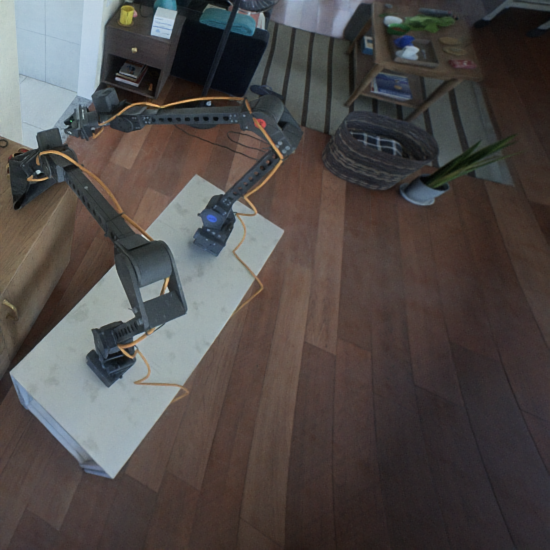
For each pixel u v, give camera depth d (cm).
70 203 139.6
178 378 101.3
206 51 251.0
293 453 142.0
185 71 270.3
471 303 175.5
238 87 256.5
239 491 135.6
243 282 117.4
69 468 143.2
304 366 161.1
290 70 293.2
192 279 119.3
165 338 108.5
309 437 144.9
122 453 91.0
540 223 201.3
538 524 133.5
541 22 318.2
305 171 229.7
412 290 179.8
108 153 245.3
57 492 138.4
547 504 136.4
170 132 254.7
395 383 155.5
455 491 136.4
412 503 133.9
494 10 311.0
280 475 138.0
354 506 132.9
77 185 86.4
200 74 265.6
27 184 120.1
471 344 164.7
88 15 229.1
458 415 149.2
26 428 153.1
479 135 241.9
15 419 155.5
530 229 199.2
